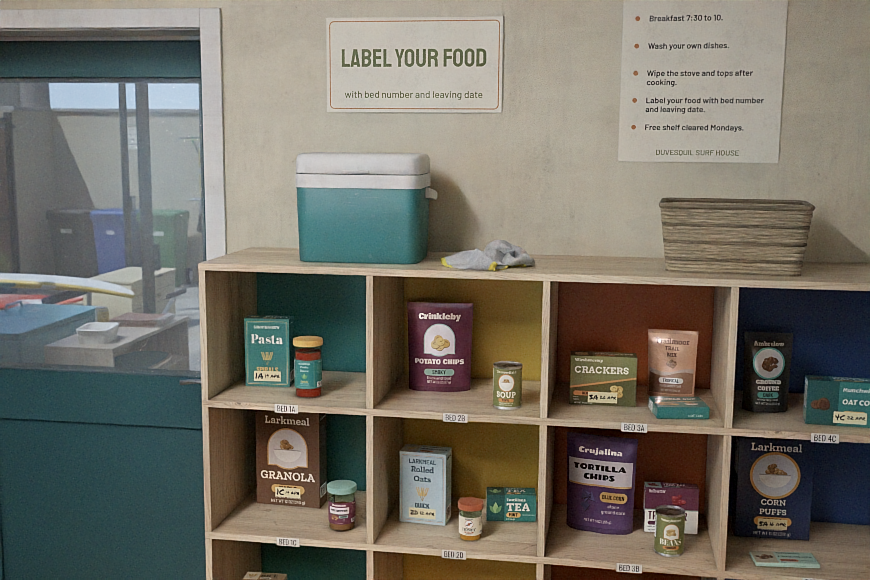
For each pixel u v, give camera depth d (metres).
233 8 2.992
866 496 2.871
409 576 3.134
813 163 2.788
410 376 2.866
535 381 2.969
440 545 2.712
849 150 2.768
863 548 2.721
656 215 2.877
